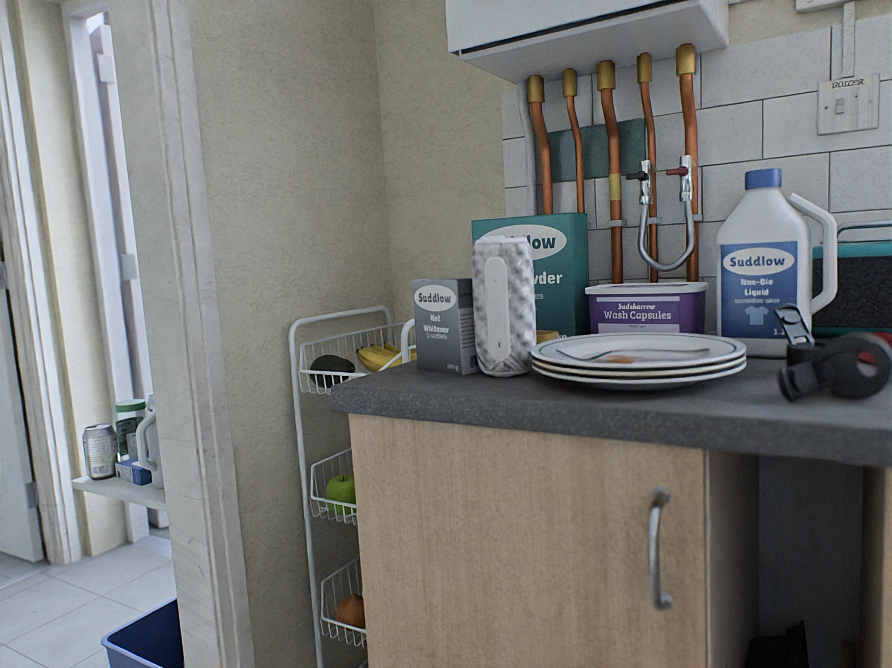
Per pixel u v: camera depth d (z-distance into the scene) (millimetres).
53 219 2372
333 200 1411
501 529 852
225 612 1162
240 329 1196
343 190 1439
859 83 1046
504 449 833
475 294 916
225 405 1146
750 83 1135
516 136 1372
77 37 2393
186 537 1162
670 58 1196
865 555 994
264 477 1251
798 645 1032
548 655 841
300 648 1342
